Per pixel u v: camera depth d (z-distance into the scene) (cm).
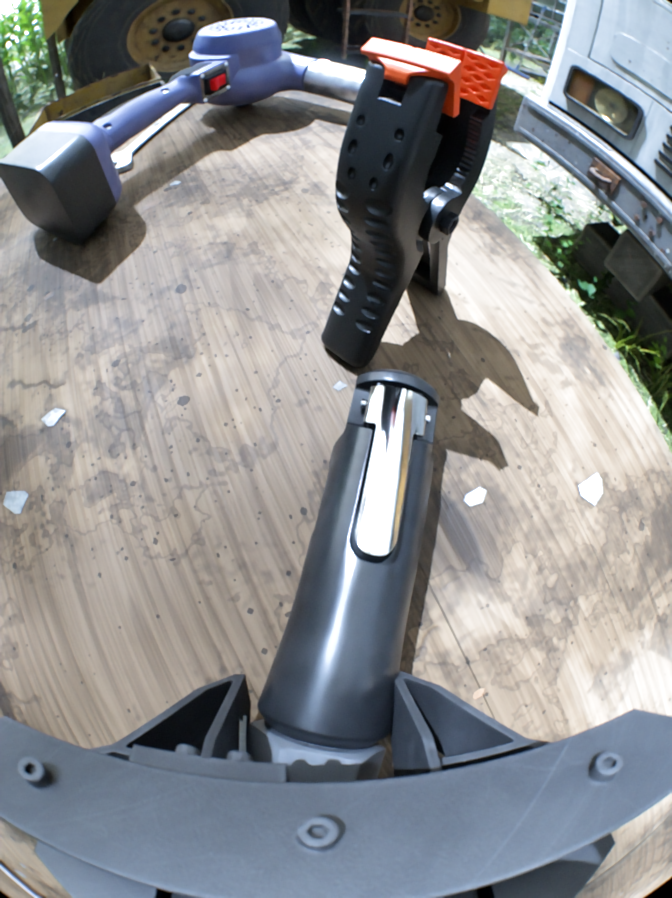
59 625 12.0
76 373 16.1
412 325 17.4
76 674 11.3
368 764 8.4
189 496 14.2
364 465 11.5
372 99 7.4
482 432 15.6
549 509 14.4
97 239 19.6
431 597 13.2
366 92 7.3
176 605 12.7
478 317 17.8
